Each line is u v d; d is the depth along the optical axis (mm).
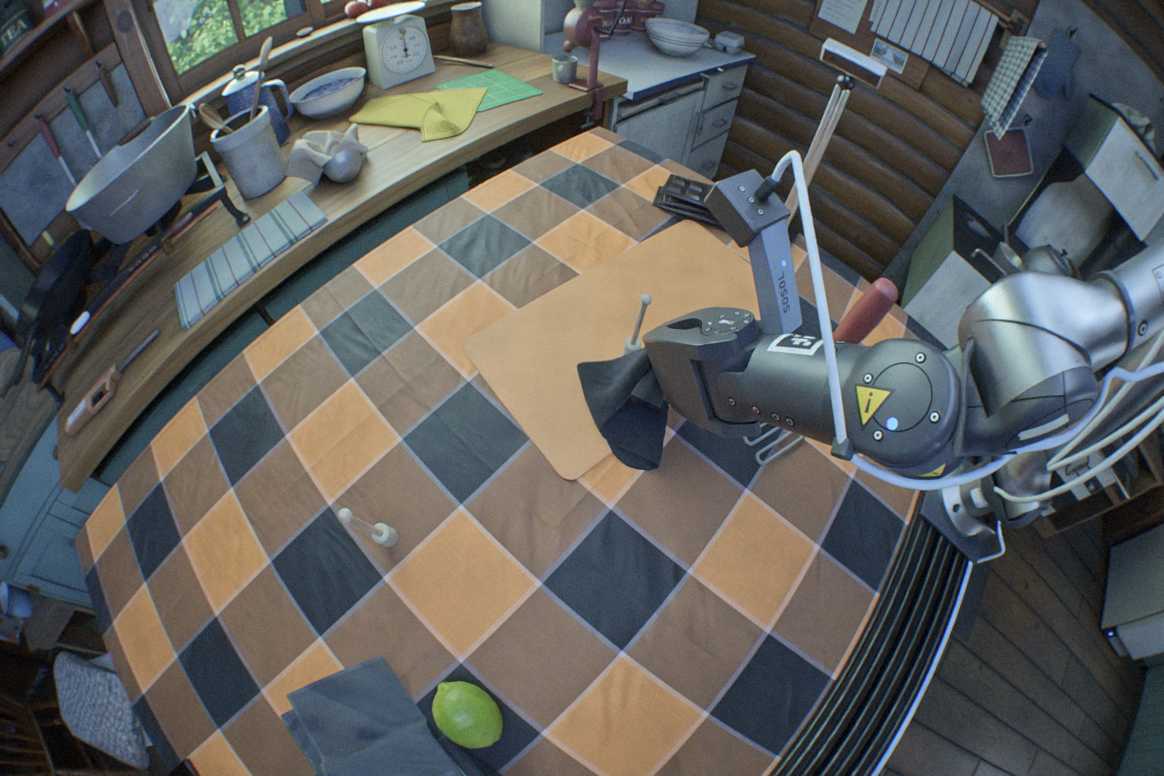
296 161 577
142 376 407
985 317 134
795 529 402
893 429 162
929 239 1138
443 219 627
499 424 452
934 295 971
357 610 334
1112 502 710
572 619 350
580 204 659
